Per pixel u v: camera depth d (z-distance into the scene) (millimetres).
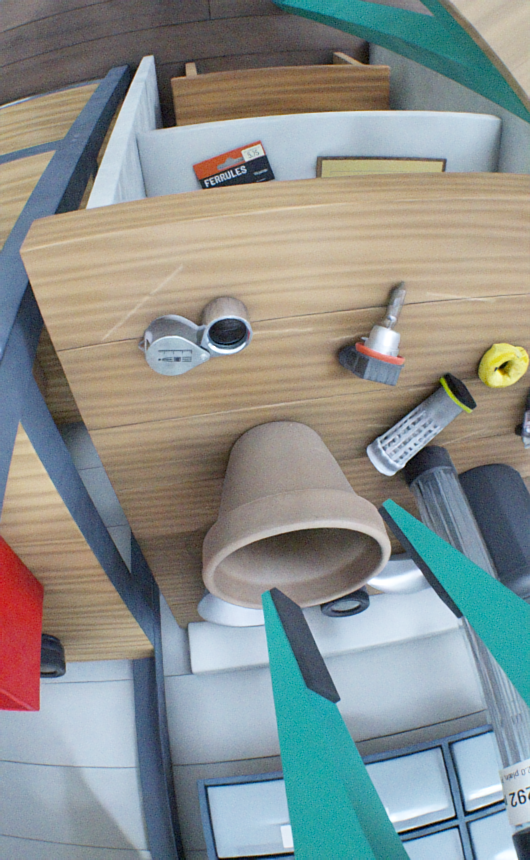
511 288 316
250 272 289
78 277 275
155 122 830
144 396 343
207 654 570
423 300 316
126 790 479
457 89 644
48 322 292
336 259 289
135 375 330
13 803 451
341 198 269
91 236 260
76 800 465
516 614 91
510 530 401
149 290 288
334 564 373
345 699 544
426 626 574
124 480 400
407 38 343
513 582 376
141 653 554
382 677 558
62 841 423
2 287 320
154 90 864
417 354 348
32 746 509
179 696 557
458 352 351
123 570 478
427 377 364
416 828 353
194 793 478
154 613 572
